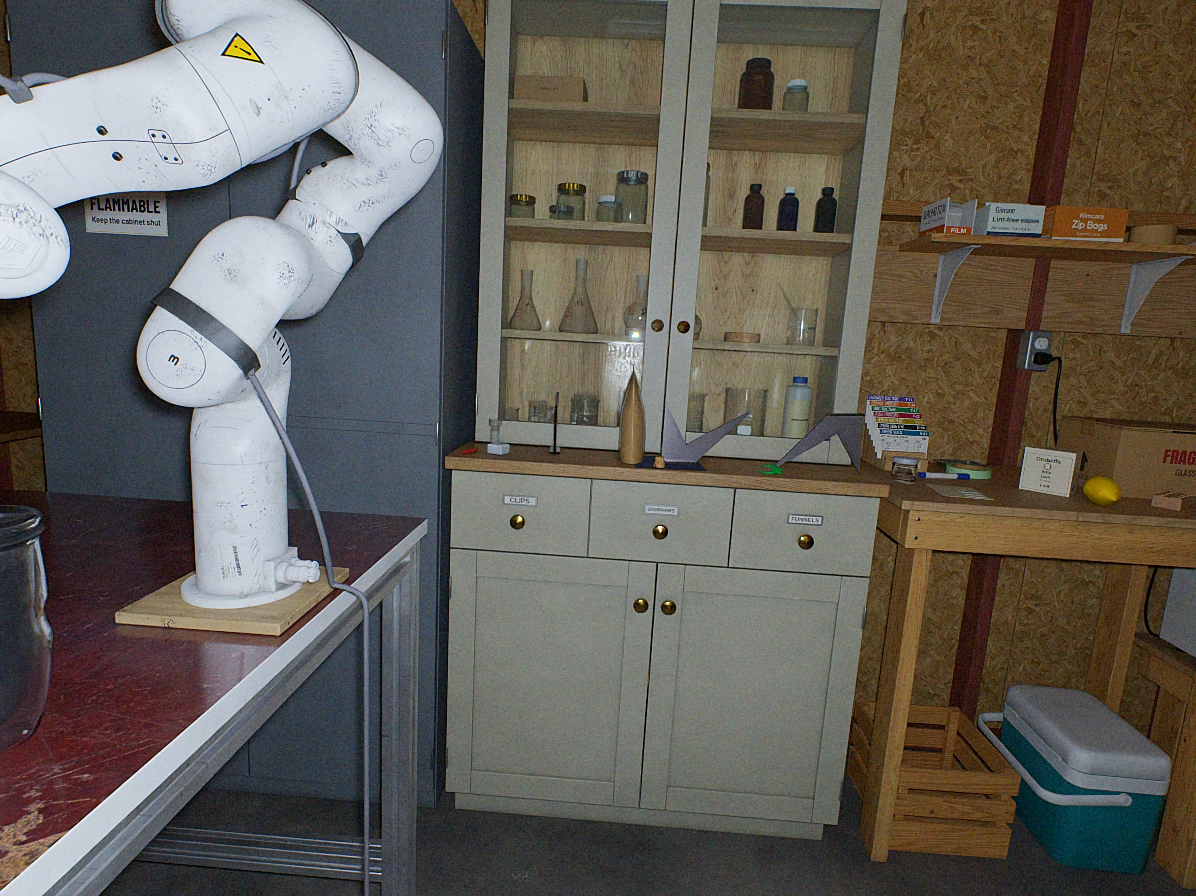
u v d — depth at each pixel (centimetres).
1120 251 159.9
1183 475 150.6
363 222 69.6
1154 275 170.7
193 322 60.4
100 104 45.6
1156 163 181.1
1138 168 181.5
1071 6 170.3
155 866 143.9
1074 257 172.7
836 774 152.9
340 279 72.6
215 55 46.8
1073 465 147.5
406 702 115.3
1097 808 155.0
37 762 48.1
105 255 144.9
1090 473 159.7
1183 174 181.2
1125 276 177.9
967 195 184.8
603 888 144.9
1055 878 155.0
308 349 146.1
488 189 153.7
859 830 164.9
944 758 185.3
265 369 70.5
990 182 184.0
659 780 155.4
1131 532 137.3
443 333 146.4
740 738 153.3
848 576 145.3
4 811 43.3
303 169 139.8
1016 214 161.6
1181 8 174.6
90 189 49.8
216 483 71.1
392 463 149.4
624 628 150.3
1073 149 181.5
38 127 46.1
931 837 159.6
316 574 75.9
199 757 58.4
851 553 144.1
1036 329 181.3
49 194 48.6
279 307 62.8
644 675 151.2
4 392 208.1
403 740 116.5
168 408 149.9
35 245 39.3
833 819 154.8
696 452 150.6
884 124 147.1
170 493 153.3
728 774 155.0
